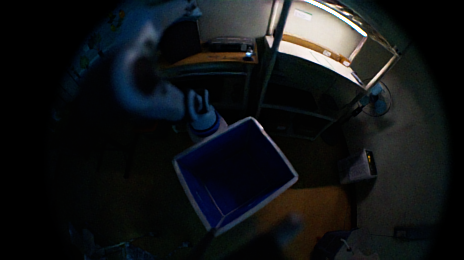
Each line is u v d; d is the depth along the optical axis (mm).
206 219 517
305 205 1238
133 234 864
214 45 522
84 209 675
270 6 378
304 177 1345
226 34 638
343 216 1225
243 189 1036
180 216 1060
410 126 424
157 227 971
